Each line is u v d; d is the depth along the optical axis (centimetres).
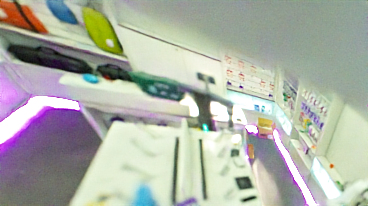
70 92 152.3
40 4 182.6
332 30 39.7
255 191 158.4
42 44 199.4
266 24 32.9
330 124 231.0
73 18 192.6
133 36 217.9
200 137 181.0
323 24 37.9
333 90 51.9
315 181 275.9
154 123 214.8
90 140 208.6
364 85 56.9
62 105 227.8
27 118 195.4
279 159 357.2
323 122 250.4
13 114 189.7
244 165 174.2
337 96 54.4
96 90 159.2
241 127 259.2
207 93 177.0
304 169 307.0
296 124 326.3
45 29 189.1
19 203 141.4
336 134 241.8
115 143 132.6
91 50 211.1
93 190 103.1
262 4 30.6
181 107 202.1
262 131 377.3
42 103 217.4
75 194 162.3
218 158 169.4
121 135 140.4
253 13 30.9
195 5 26.9
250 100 365.1
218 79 297.2
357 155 211.5
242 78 320.9
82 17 195.7
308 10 34.7
